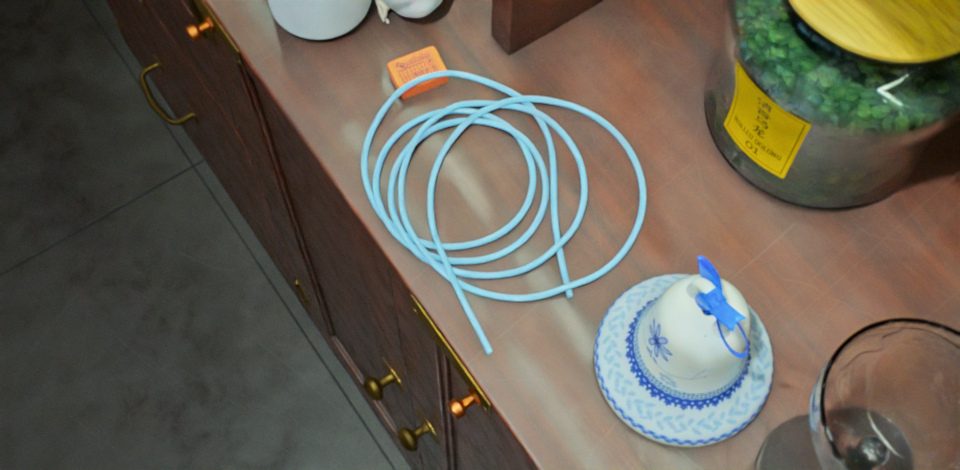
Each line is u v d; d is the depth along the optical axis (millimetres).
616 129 718
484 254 681
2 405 1518
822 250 686
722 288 589
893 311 670
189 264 1605
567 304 669
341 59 736
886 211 697
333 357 1553
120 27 1612
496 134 715
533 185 696
